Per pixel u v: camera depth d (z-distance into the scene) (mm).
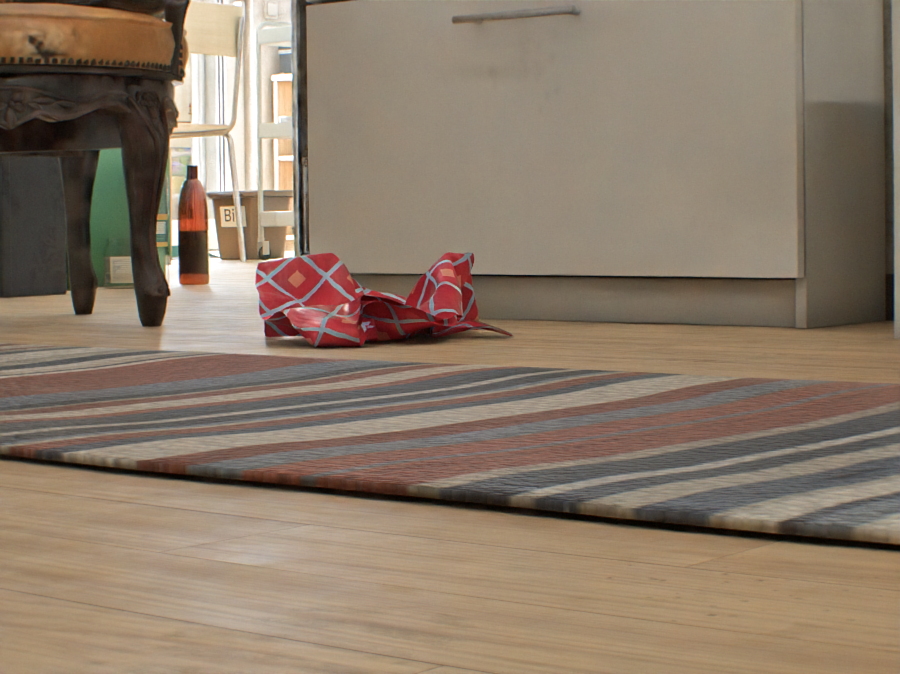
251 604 738
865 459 1103
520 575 791
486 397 1515
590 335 2353
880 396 1447
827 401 1431
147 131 2640
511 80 2662
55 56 2520
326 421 1352
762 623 690
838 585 758
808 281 2429
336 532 905
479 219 2709
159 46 2653
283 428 1308
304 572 804
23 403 1510
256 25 8613
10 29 2486
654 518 902
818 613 705
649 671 621
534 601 737
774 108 2417
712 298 2535
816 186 2439
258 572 805
